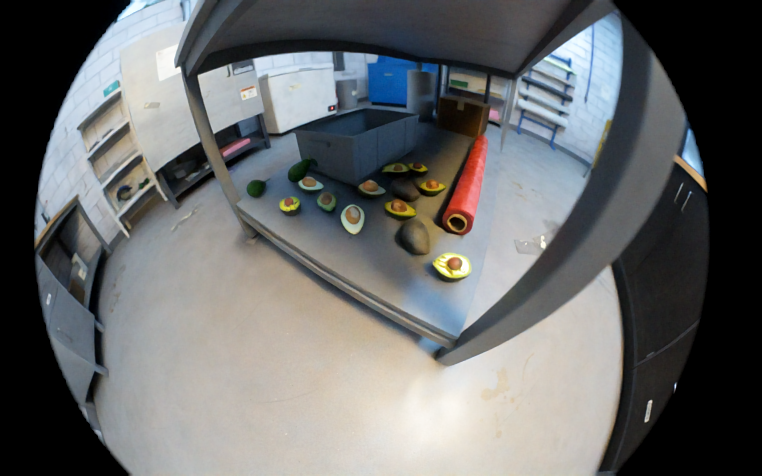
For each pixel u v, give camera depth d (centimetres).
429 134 118.6
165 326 49.1
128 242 90.2
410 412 38.8
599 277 57.5
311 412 38.7
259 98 137.8
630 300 33.4
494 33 31.8
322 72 200.3
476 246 50.3
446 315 37.7
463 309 38.3
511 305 19.7
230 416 32.6
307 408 39.4
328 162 70.8
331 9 27.3
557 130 205.7
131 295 54.7
